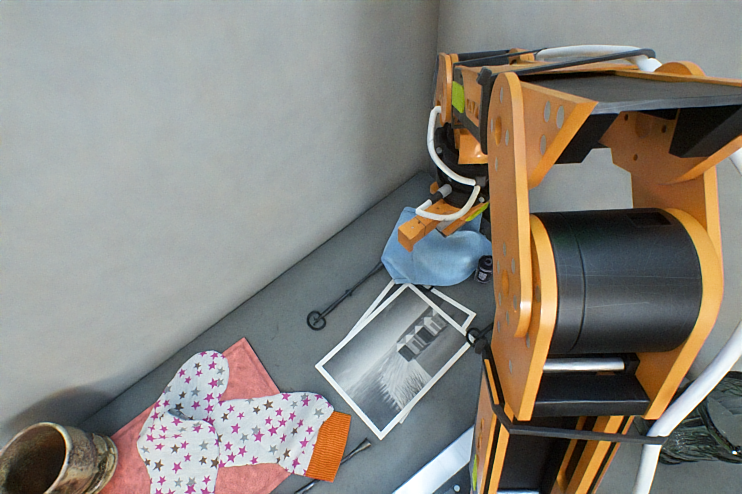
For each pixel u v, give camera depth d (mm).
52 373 444
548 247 140
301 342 561
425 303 572
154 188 377
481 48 458
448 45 494
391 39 451
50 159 303
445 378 524
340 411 514
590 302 135
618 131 182
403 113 556
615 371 183
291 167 480
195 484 480
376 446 492
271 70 377
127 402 539
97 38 274
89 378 488
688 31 298
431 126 401
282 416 510
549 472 280
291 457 472
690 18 293
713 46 292
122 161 340
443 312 564
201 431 502
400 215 641
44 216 328
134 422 523
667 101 106
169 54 310
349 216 640
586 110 104
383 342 550
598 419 210
